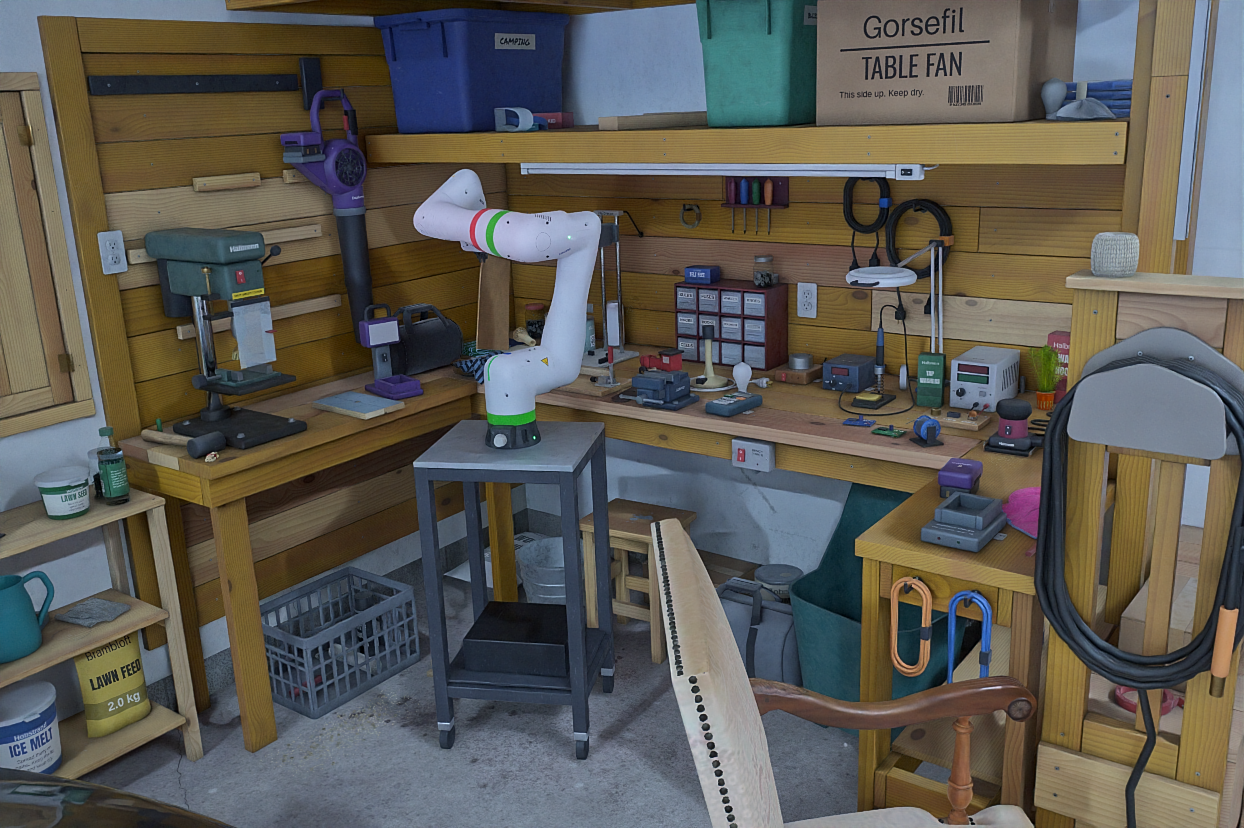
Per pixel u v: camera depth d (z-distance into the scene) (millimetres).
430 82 3589
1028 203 3184
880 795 2417
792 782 2996
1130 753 2102
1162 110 2273
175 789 3073
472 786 3034
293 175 3512
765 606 3493
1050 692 2166
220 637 3566
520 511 4707
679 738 3222
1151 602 2021
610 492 4427
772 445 3074
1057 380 3089
